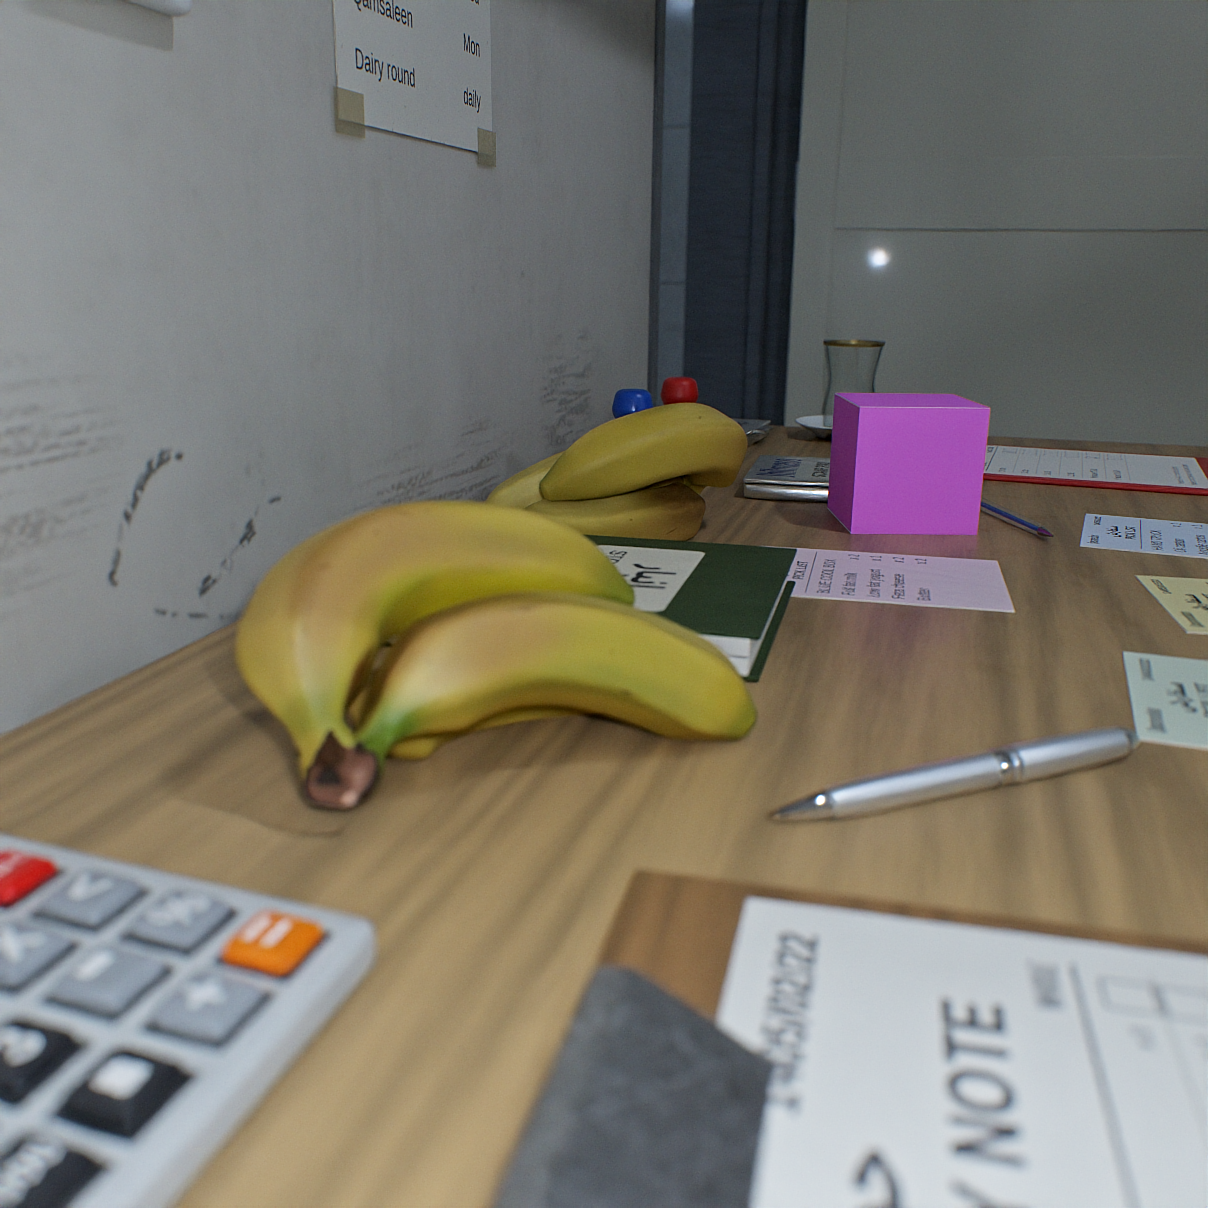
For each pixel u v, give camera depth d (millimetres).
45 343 421
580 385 1030
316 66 576
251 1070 217
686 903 286
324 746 320
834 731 404
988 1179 200
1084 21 1960
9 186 398
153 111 465
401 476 706
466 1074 231
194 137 491
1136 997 250
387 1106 222
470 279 779
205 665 463
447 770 370
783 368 2270
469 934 280
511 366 866
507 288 844
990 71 2010
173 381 492
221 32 502
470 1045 240
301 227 576
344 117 602
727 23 2135
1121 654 488
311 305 591
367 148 631
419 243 702
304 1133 215
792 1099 219
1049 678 458
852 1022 241
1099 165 2010
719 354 2298
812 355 2201
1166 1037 237
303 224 577
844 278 2154
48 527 430
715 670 376
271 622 327
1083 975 258
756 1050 228
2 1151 186
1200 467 924
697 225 2245
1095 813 345
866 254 2134
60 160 420
